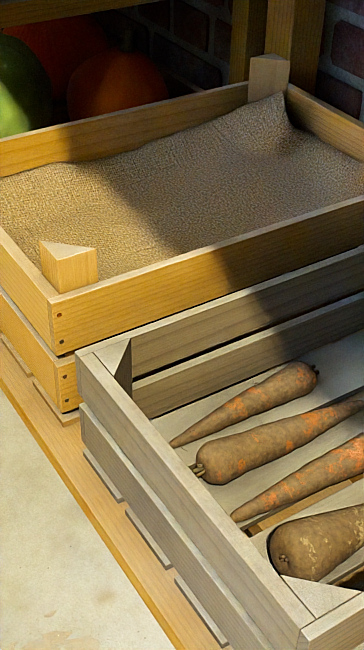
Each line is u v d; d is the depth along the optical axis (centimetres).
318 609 43.6
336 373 74.3
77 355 59.7
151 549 59.4
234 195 88.6
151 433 53.6
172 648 75.2
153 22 141.5
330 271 70.2
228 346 69.1
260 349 70.8
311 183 91.2
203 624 55.0
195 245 84.2
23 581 80.5
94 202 86.4
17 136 83.2
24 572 81.3
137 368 63.6
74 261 61.2
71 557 82.8
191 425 68.7
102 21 156.3
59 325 62.7
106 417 58.5
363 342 77.8
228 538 47.2
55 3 92.1
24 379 73.8
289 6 96.3
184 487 50.2
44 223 83.2
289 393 69.7
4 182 84.2
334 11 103.5
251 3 106.3
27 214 83.8
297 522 55.5
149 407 66.9
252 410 68.5
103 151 89.4
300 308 70.7
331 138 90.9
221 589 50.5
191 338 65.1
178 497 51.5
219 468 61.6
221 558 48.7
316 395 71.9
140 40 146.4
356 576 58.2
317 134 92.7
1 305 73.6
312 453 66.5
